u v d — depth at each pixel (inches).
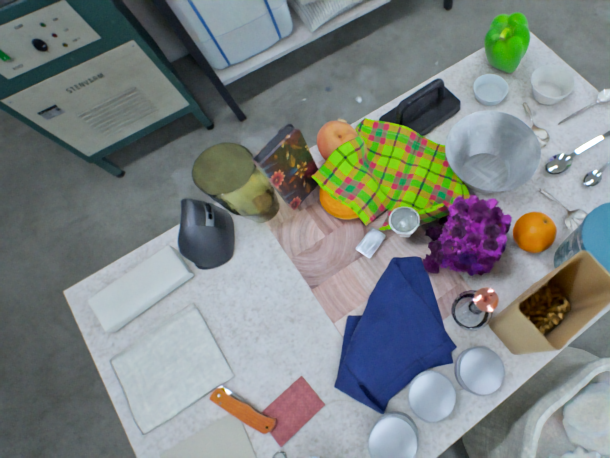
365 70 72.31
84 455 49.46
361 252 22.43
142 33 53.36
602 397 30.85
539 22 77.10
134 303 21.04
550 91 27.15
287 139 18.73
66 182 63.35
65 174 63.88
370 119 25.60
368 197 22.52
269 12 57.93
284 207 23.91
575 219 23.81
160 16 65.41
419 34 75.65
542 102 26.56
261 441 19.35
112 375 20.38
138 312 21.20
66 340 54.48
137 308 20.97
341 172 22.72
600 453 30.79
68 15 42.52
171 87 56.36
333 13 64.52
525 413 30.73
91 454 49.51
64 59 45.64
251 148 66.01
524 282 22.39
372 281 22.29
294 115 68.53
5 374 52.81
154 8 63.93
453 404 18.43
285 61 72.90
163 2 46.06
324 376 20.47
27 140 66.14
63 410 51.29
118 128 56.34
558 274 19.54
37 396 51.87
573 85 25.85
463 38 75.39
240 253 22.85
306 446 19.29
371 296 21.49
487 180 24.58
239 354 20.82
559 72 26.69
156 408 19.49
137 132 58.80
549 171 24.88
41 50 43.01
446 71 27.90
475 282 22.36
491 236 18.72
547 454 33.68
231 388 20.21
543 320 19.51
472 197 19.65
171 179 63.74
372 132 25.53
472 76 27.76
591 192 24.52
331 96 70.09
